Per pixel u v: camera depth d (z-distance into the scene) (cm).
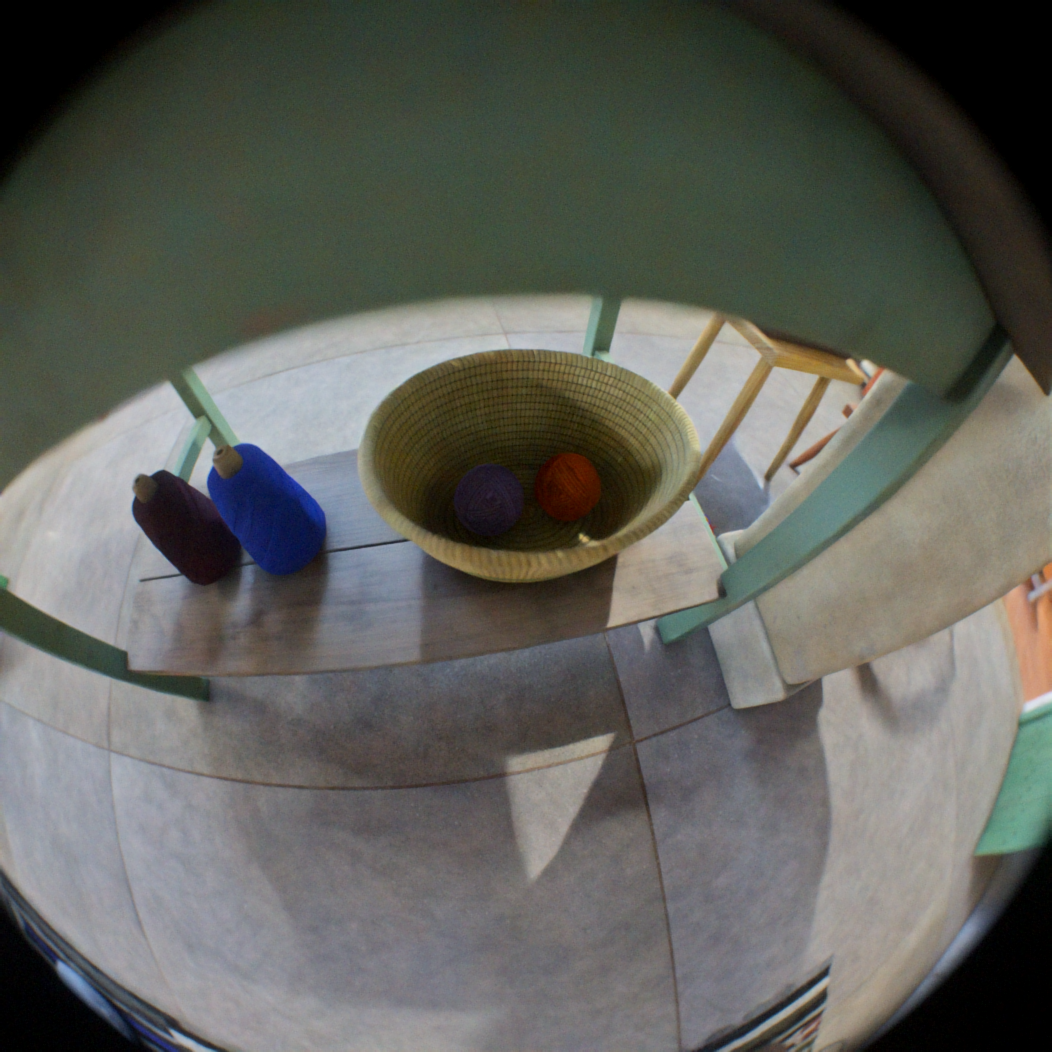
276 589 42.5
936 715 44.6
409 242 5.3
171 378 5.8
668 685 59.7
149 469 85.3
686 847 42.9
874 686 54.4
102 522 73.6
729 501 82.2
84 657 24.8
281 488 35.3
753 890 34.8
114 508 76.7
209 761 46.5
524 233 5.5
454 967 30.4
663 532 48.6
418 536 28.5
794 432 70.5
